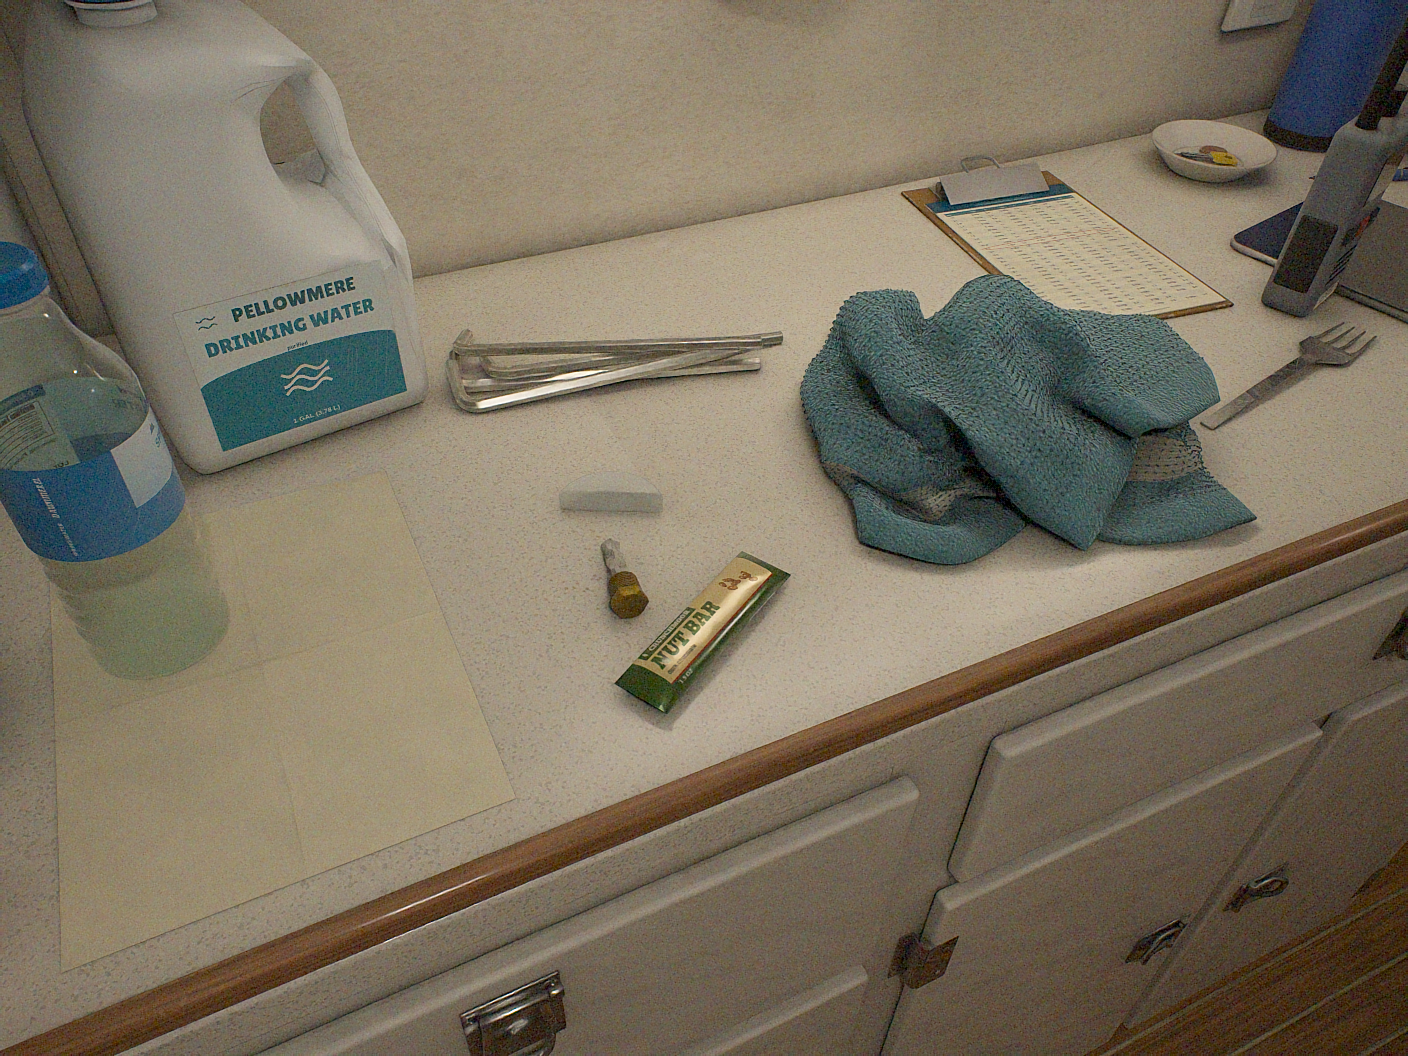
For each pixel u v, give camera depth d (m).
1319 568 0.594
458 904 0.420
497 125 0.761
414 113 0.731
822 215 0.901
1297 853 1.014
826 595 0.564
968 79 0.919
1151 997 1.144
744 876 0.524
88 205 0.507
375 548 0.580
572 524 0.600
